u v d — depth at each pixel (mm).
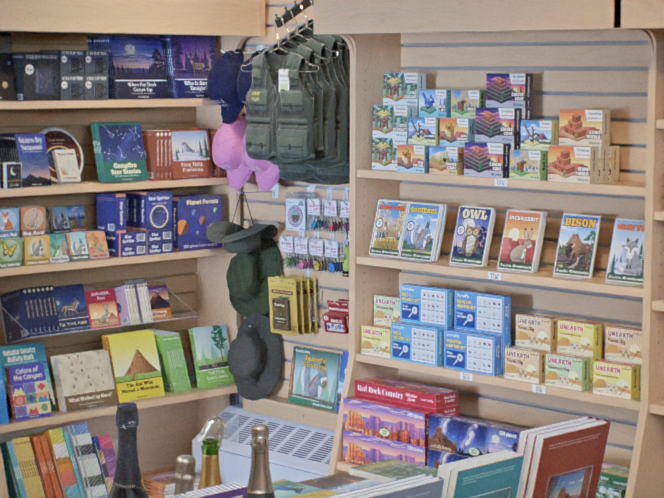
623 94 5061
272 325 6459
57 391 6165
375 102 5616
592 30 5110
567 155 4966
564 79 5199
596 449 3346
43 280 6344
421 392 5415
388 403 5509
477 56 5442
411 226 5506
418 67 5646
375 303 5661
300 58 5915
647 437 4815
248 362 6526
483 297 5298
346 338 6350
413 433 5382
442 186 5590
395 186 5716
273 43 6520
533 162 5059
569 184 4952
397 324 5507
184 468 2721
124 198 6298
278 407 6537
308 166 6168
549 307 5305
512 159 5116
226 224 6466
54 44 6311
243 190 6708
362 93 5570
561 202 5241
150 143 6406
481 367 5266
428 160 5391
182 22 6223
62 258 6139
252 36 6603
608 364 4914
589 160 4909
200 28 6285
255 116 6091
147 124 6647
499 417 5486
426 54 5599
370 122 5607
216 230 6423
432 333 5397
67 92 6069
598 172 4952
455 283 5580
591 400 4952
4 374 6052
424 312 5477
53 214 6307
